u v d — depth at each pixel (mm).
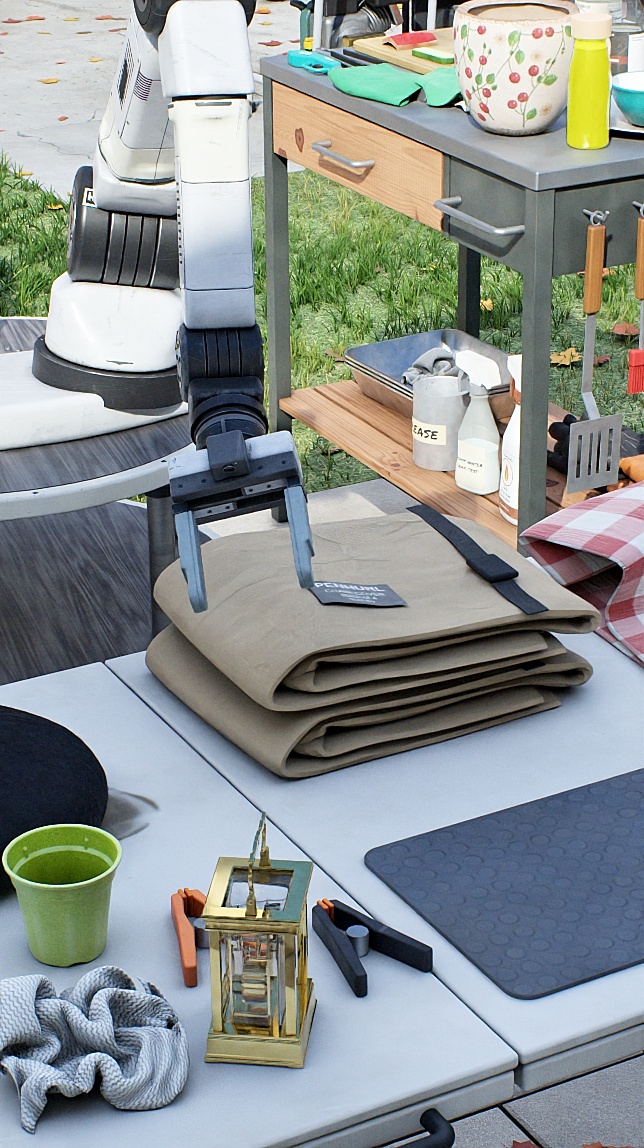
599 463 3739
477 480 4045
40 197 6595
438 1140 1732
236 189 2145
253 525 4581
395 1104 1746
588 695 2318
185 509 2081
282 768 2155
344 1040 1808
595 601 2500
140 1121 1721
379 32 7295
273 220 4346
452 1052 1793
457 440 4139
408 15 7690
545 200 3561
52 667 2530
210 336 2167
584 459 3720
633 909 1963
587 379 3700
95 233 2454
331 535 2385
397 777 2175
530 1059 1798
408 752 2217
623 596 2441
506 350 5496
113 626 2620
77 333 2495
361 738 2194
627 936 1926
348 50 4202
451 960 1905
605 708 2293
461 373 4031
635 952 1905
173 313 2516
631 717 2276
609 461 4038
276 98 4238
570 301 5820
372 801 2136
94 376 2490
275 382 4475
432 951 1885
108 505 2930
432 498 4047
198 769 2192
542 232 3580
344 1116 1726
